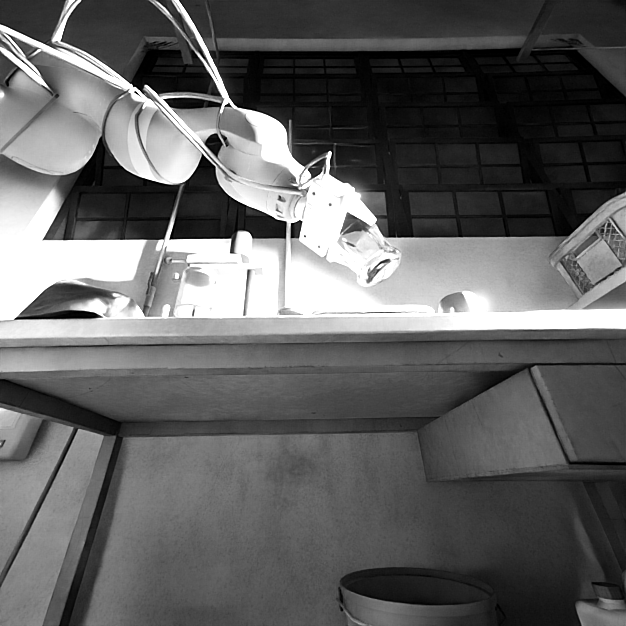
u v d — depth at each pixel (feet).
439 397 2.554
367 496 3.053
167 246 4.705
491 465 1.877
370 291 4.306
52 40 1.838
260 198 1.820
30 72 1.711
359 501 3.032
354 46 8.844
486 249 4.720
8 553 2.834
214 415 2.973
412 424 3.151
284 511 2.985
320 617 2.618
